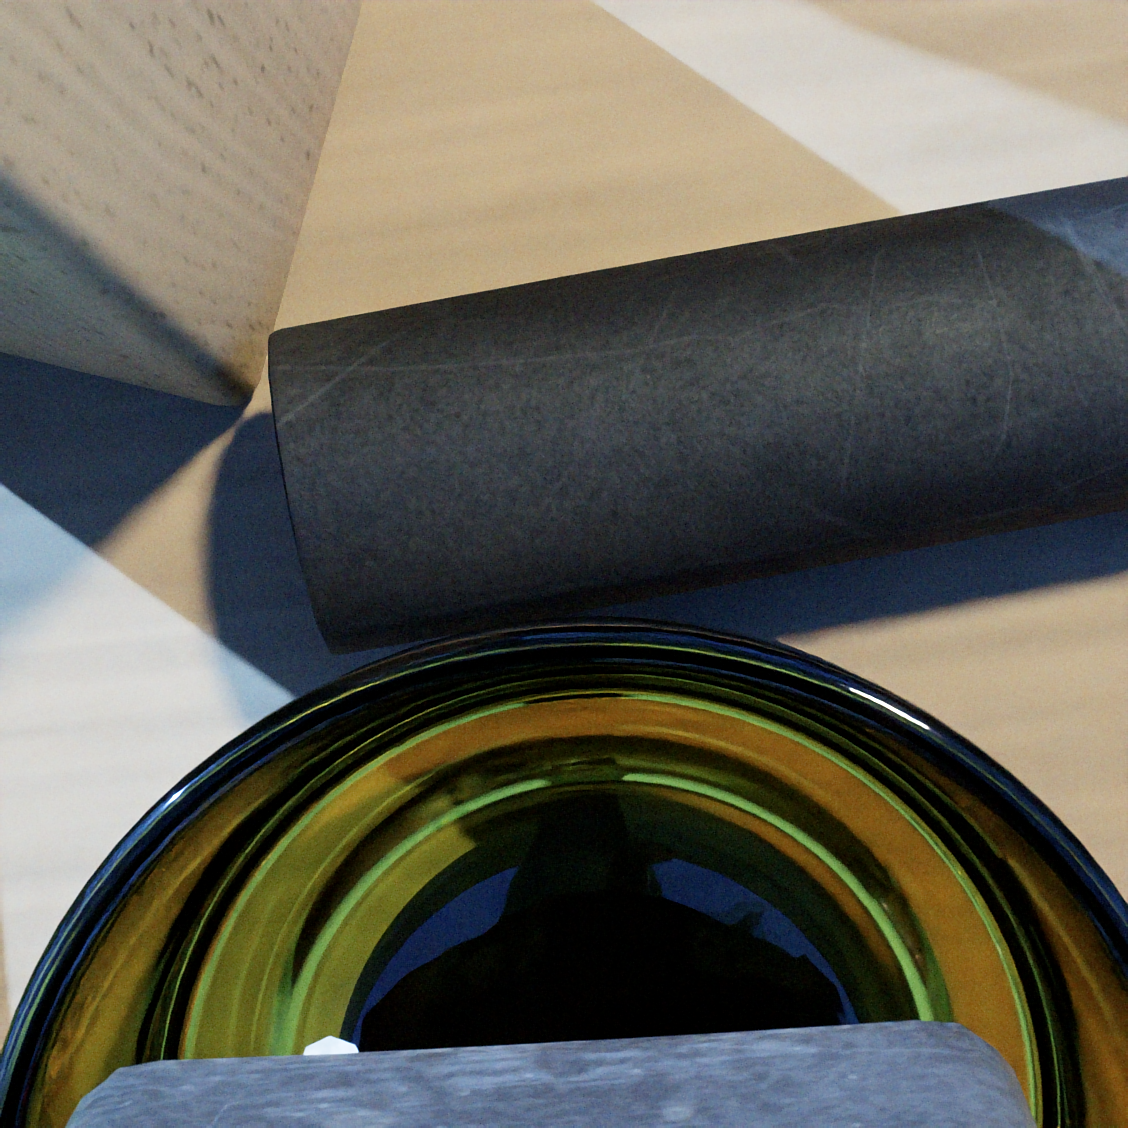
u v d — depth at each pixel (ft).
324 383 0.719
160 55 0.573
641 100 0.817
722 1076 0.275
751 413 0.709
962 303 0.711
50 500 0.815
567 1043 0.289
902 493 0.720
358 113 0.821
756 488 0.714
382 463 0.710
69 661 0.811
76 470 0.815
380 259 0.817
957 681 0.798
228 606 0.810
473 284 0.815
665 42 0.818
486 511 0.713
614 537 0.719
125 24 0.536
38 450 0.817
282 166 0.751
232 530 0.812
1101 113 0.810
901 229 0.733
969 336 0.709
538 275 0.814
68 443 0.816
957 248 0.721
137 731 0.808
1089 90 0.811
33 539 0.814
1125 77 0.811
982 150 0.811
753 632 0.802
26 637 0.812
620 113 0.817
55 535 0.814
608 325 0.719
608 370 0.711
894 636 0.800
